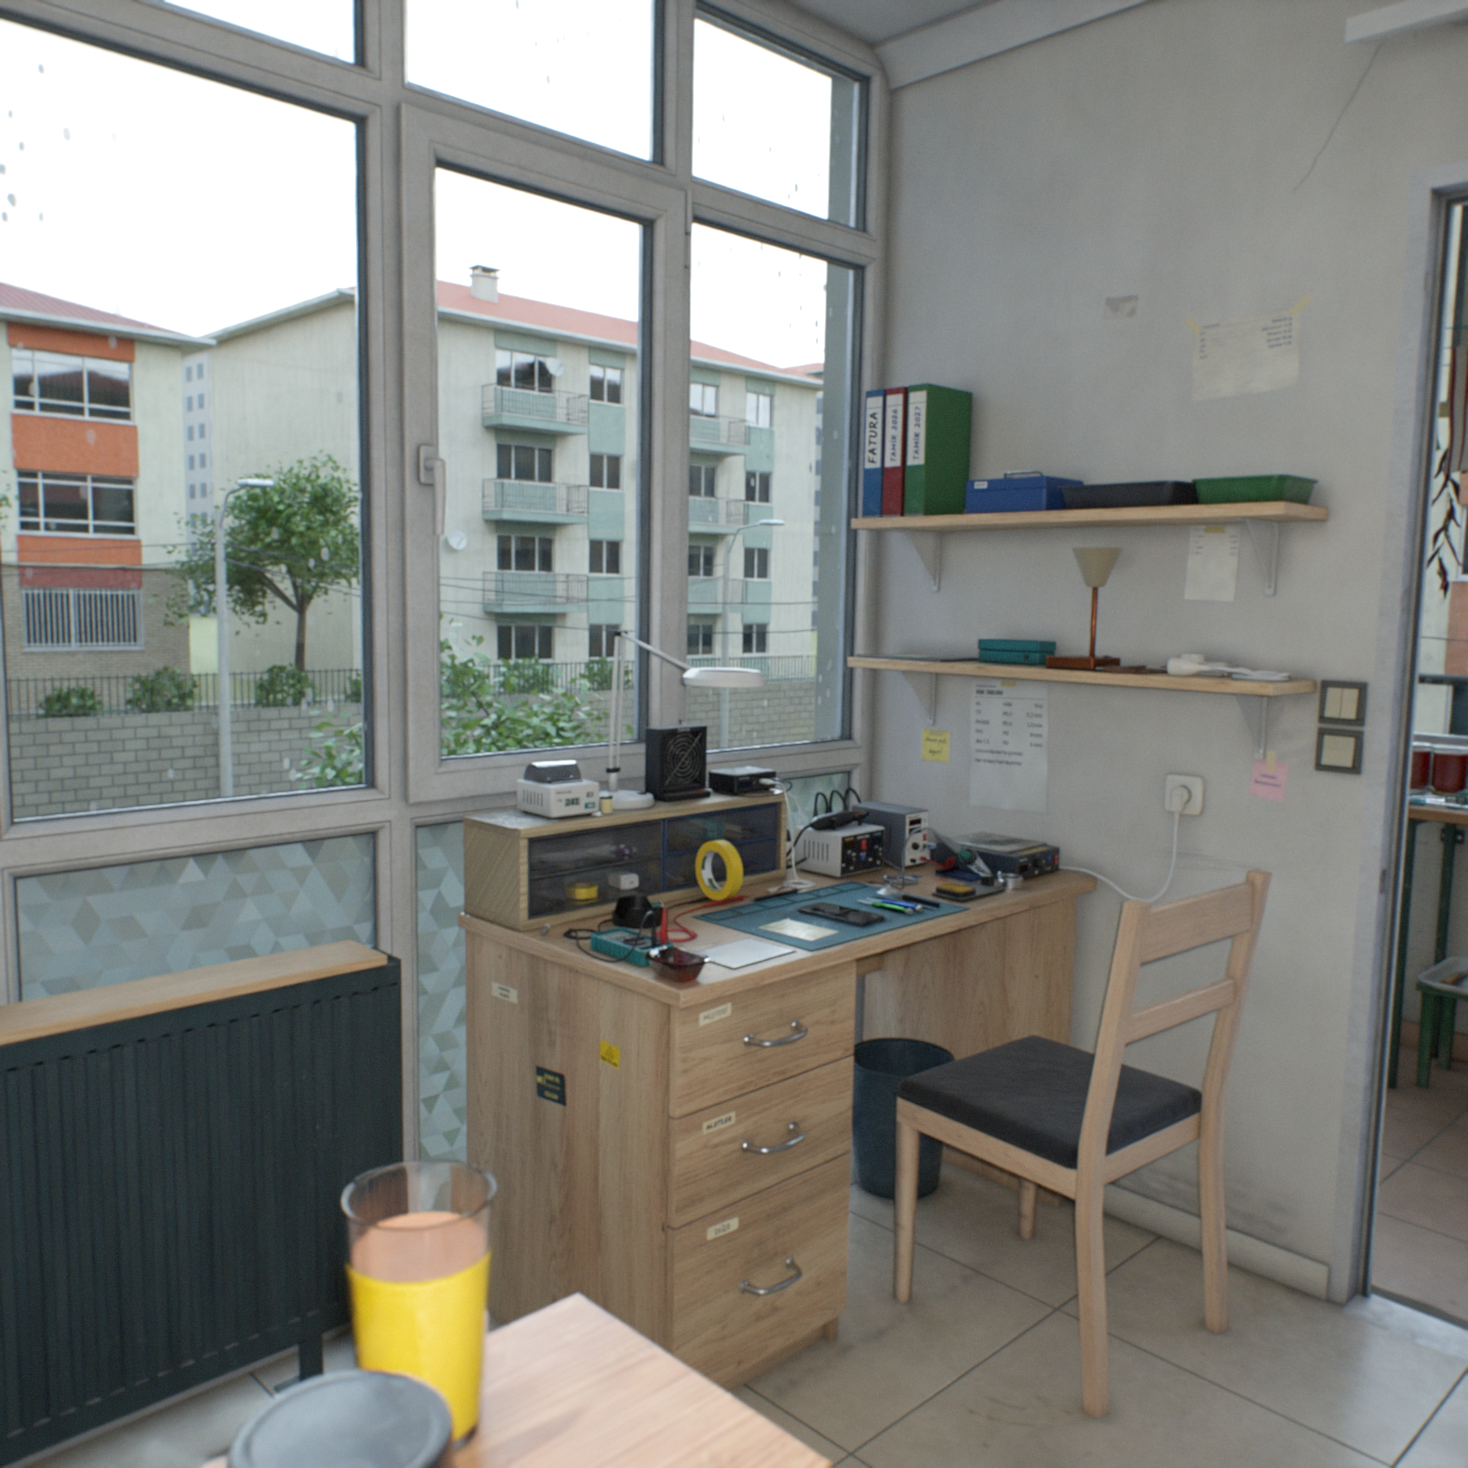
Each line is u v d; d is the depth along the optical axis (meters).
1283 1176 2.500
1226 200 2.455
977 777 2.961
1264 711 2.461
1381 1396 2.154
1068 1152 2.095
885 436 2.858
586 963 2.050
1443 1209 2.828
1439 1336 2.327
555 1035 2.143
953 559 2.970
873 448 2.885
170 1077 1.846
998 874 2.643
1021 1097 2.296
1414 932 3.841
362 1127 2.080
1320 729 2.383
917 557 3.045
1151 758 2.643
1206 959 2.585
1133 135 2.582
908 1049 2.998
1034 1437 2.033
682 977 1.955
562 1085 2.136
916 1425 2.057
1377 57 2.245
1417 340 2.229
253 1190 1.955
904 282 3.020
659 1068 1.949
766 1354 2.130
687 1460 0.732
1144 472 2.613
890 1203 2.810
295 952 2.065
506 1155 2.277
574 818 2.285
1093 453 2.693
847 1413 2.084
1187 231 2.514
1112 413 2.656
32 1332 1.750
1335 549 2.351
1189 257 2.515
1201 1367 2.227
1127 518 2.431
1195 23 2.476
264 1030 1.946
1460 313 3.565
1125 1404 2.120
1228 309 2.466
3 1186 1.707
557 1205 2.172
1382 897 2.359
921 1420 2.070
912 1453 1.989
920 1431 2.042
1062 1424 2.066
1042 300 2.757
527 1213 2.241
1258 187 2.409
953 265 2.917
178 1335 1.890
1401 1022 3.877
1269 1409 2.115
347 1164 2.067
